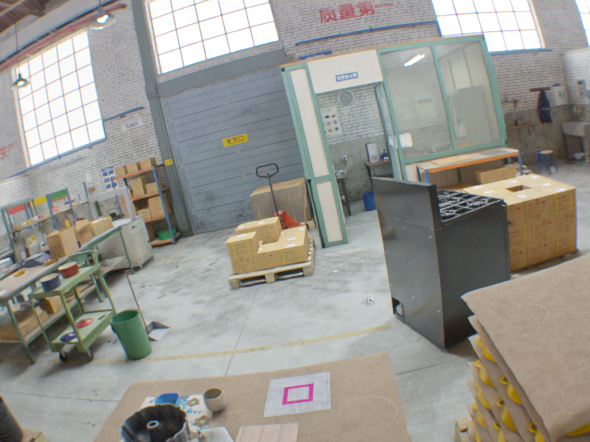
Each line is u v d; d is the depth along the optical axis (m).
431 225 2.380
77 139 8.477
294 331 3.444
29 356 3.542
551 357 0.916
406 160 5.204
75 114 8.348
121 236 6.317
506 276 2.613
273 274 4.734
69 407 2.688
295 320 3.650
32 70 8.187
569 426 0.648
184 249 7.379
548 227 2.966
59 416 2.552
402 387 2.311
